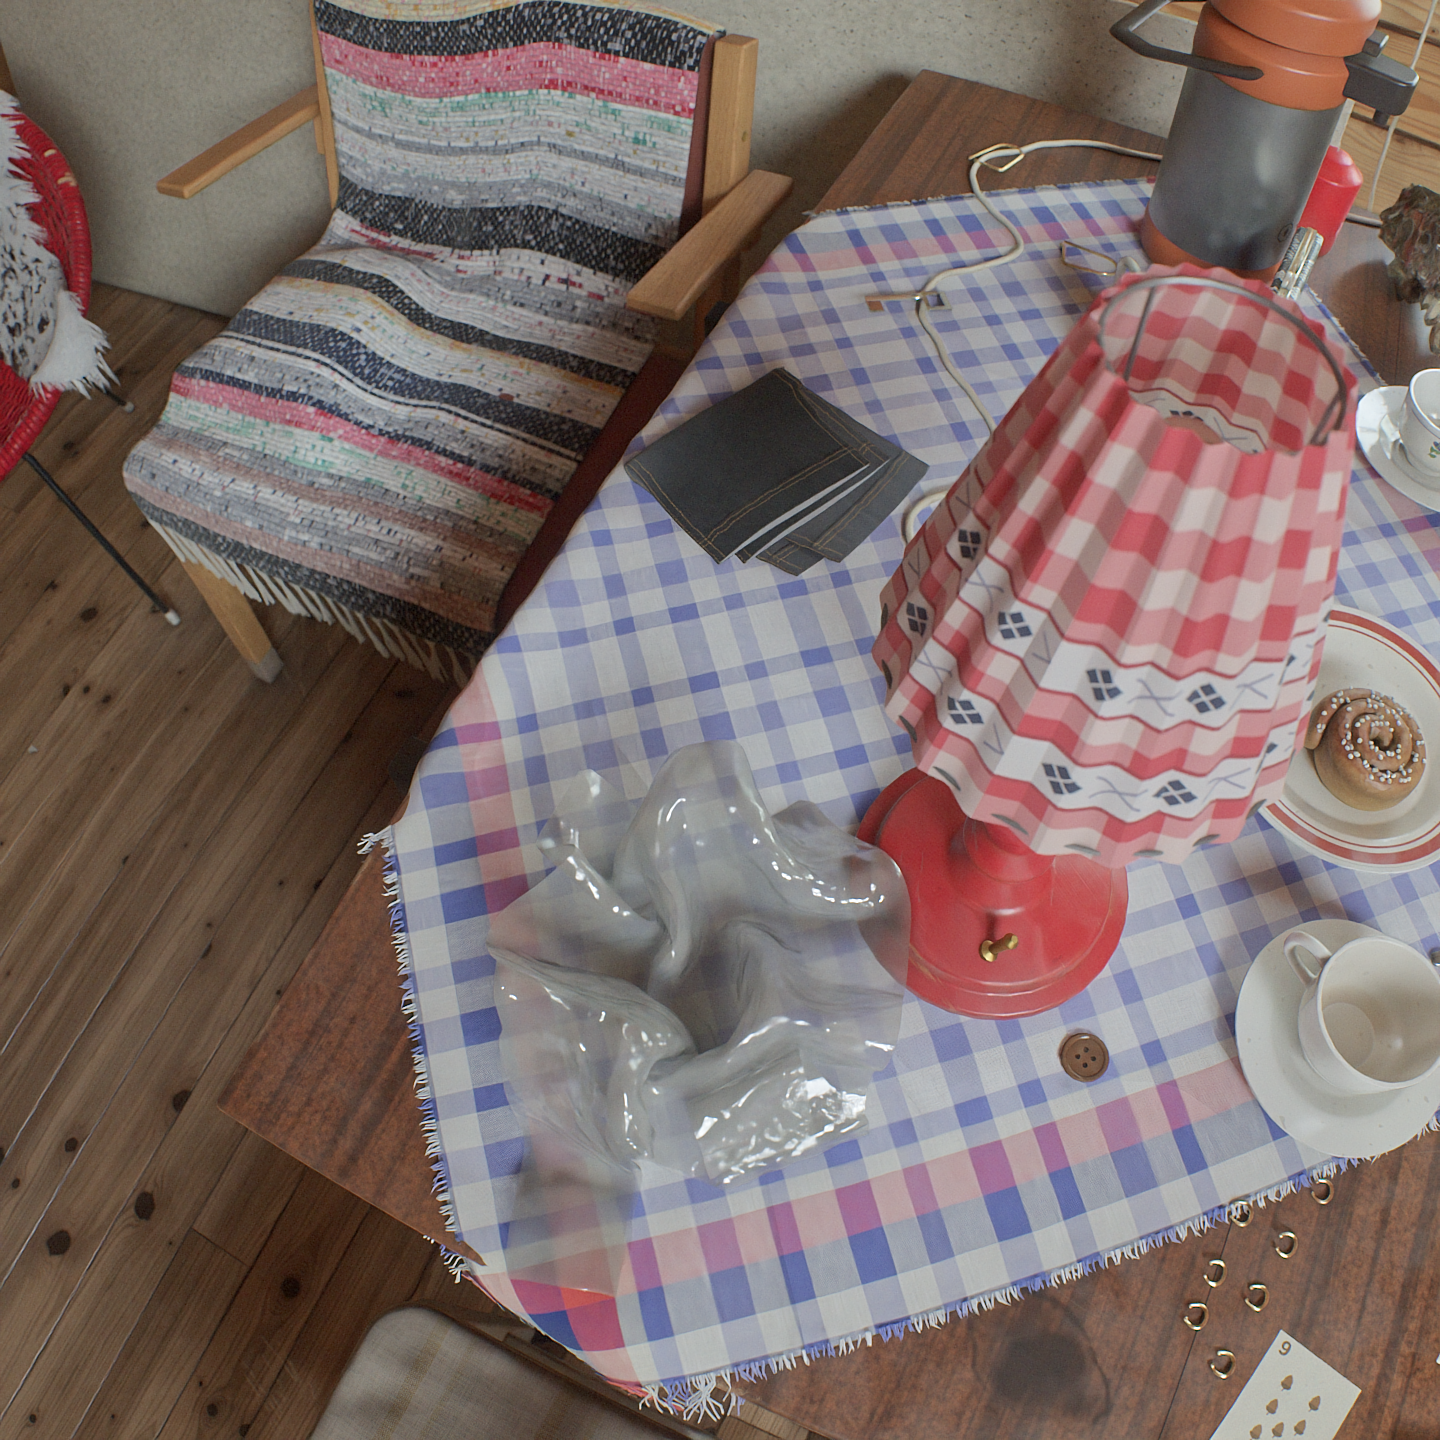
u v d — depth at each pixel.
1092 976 0.607
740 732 0.698
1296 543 0.308
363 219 1.321
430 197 1.273
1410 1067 0.545
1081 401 0.310
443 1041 0.603
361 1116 0.583
